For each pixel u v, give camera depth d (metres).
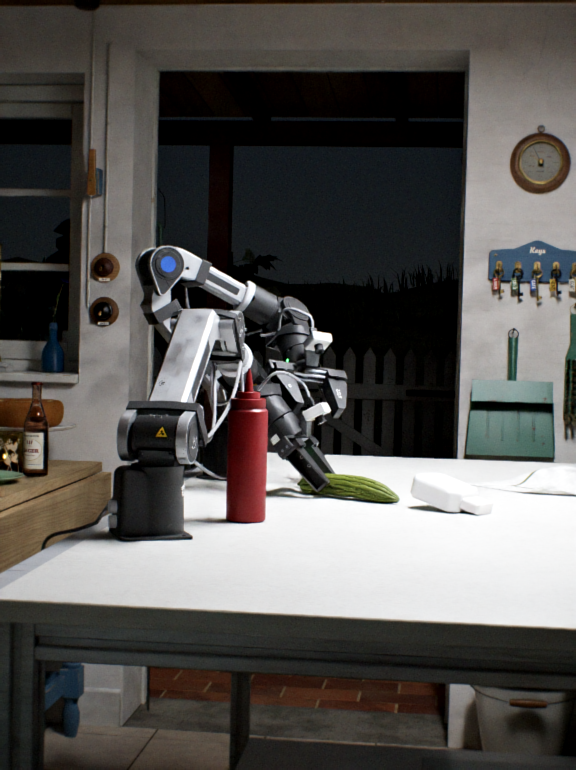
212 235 5.495
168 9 3.503
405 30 3.425
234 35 3.483
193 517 1.811
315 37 3.455
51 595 1.268
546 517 1.900
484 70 3.405
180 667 1.238
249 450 1.761
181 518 1.639
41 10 3.548
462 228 3.646
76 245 3.761
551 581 1.406
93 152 3.483
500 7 3.393
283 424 2.076
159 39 3.509
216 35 3.489
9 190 3.783
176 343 1.759
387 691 4.032
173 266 2.178
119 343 3.560
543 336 3.416
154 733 3.559
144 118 3.647
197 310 1.813
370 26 3.436
